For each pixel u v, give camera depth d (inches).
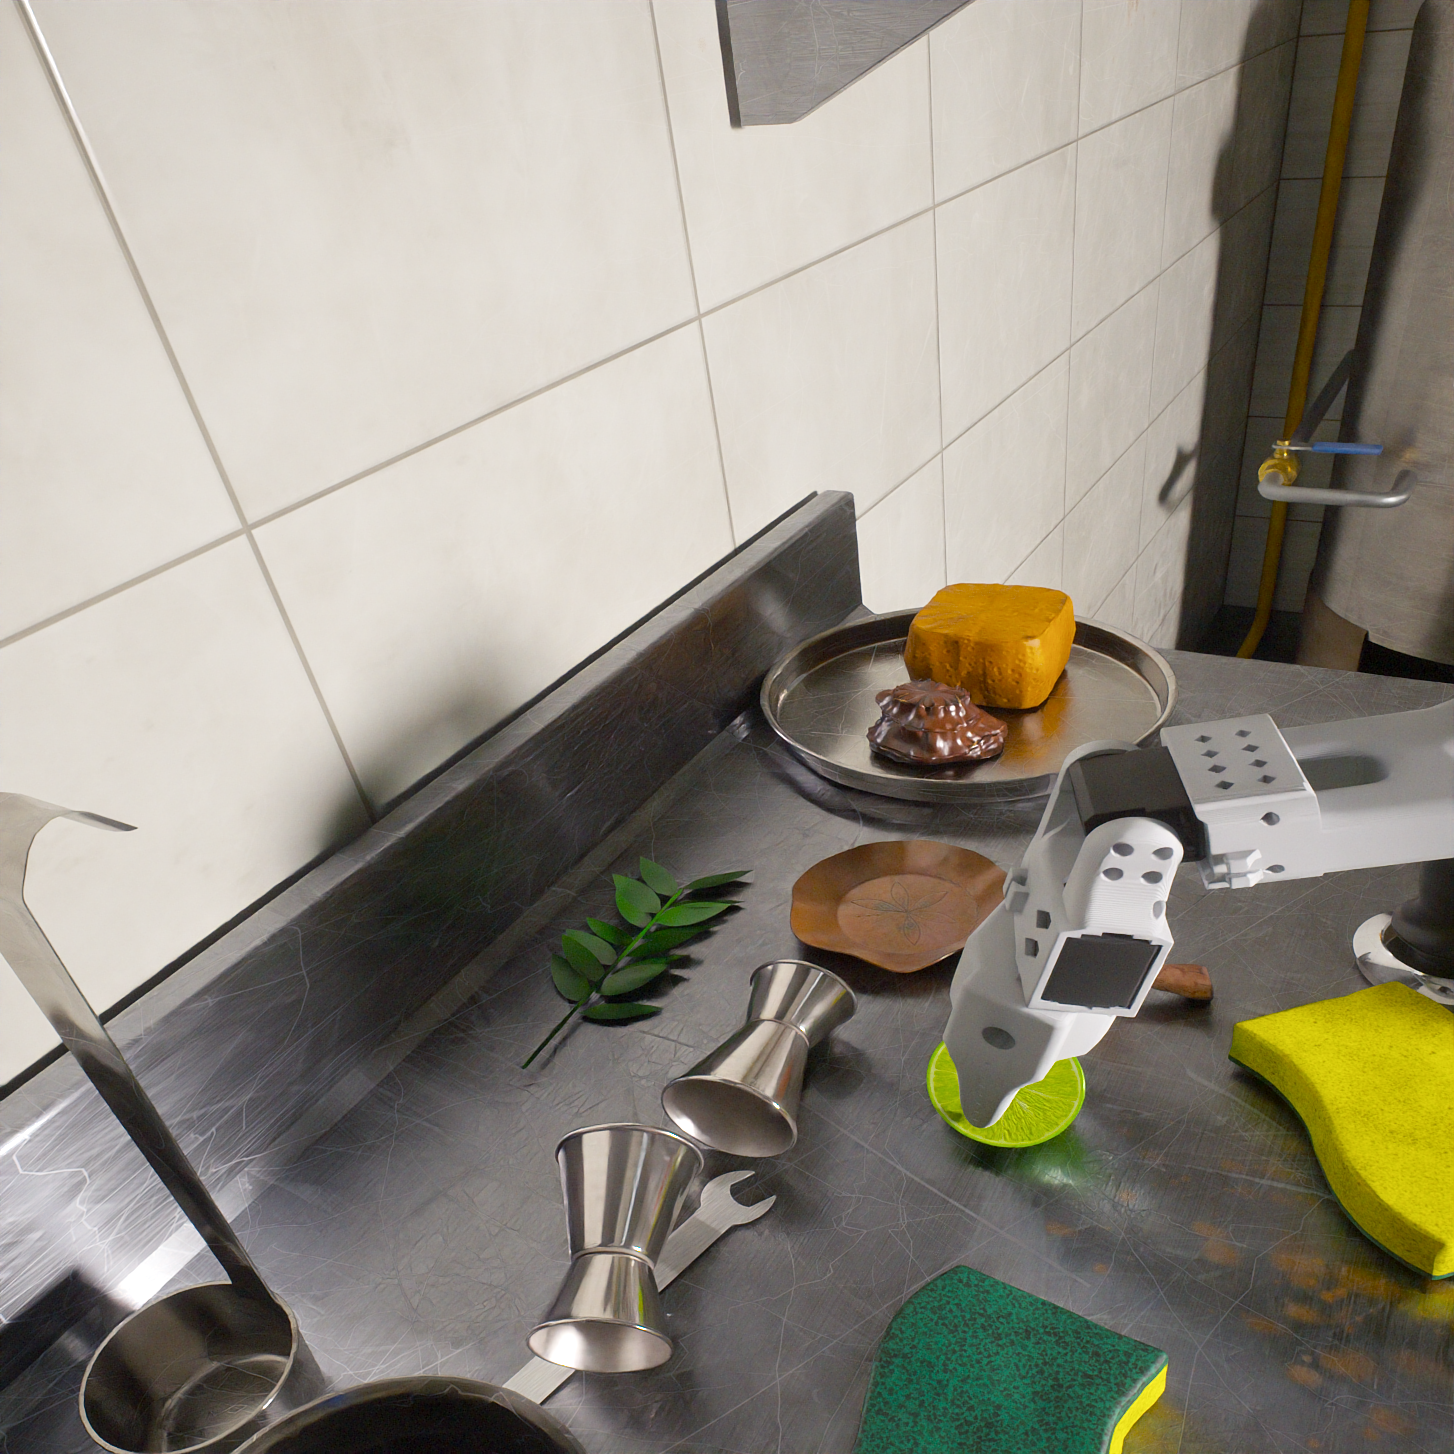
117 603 16.07
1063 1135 18.33
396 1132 19.57
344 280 17.88
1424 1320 15.46
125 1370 15.38
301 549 18.37
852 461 33.17
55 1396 16.30
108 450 15.47
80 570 15.54
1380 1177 16.06
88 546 15.55
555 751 23.08
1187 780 13.65
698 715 27.24
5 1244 15.65
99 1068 12.95
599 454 23.86
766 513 29.90
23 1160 15.59
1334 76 66.62
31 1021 16.45
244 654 17.95
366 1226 18.12
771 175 26.61
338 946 19.44
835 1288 16.58
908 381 34.97
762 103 24.33
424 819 20.56
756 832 25.42
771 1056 18.23
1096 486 53.86
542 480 22.62
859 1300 16.40
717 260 25.66
